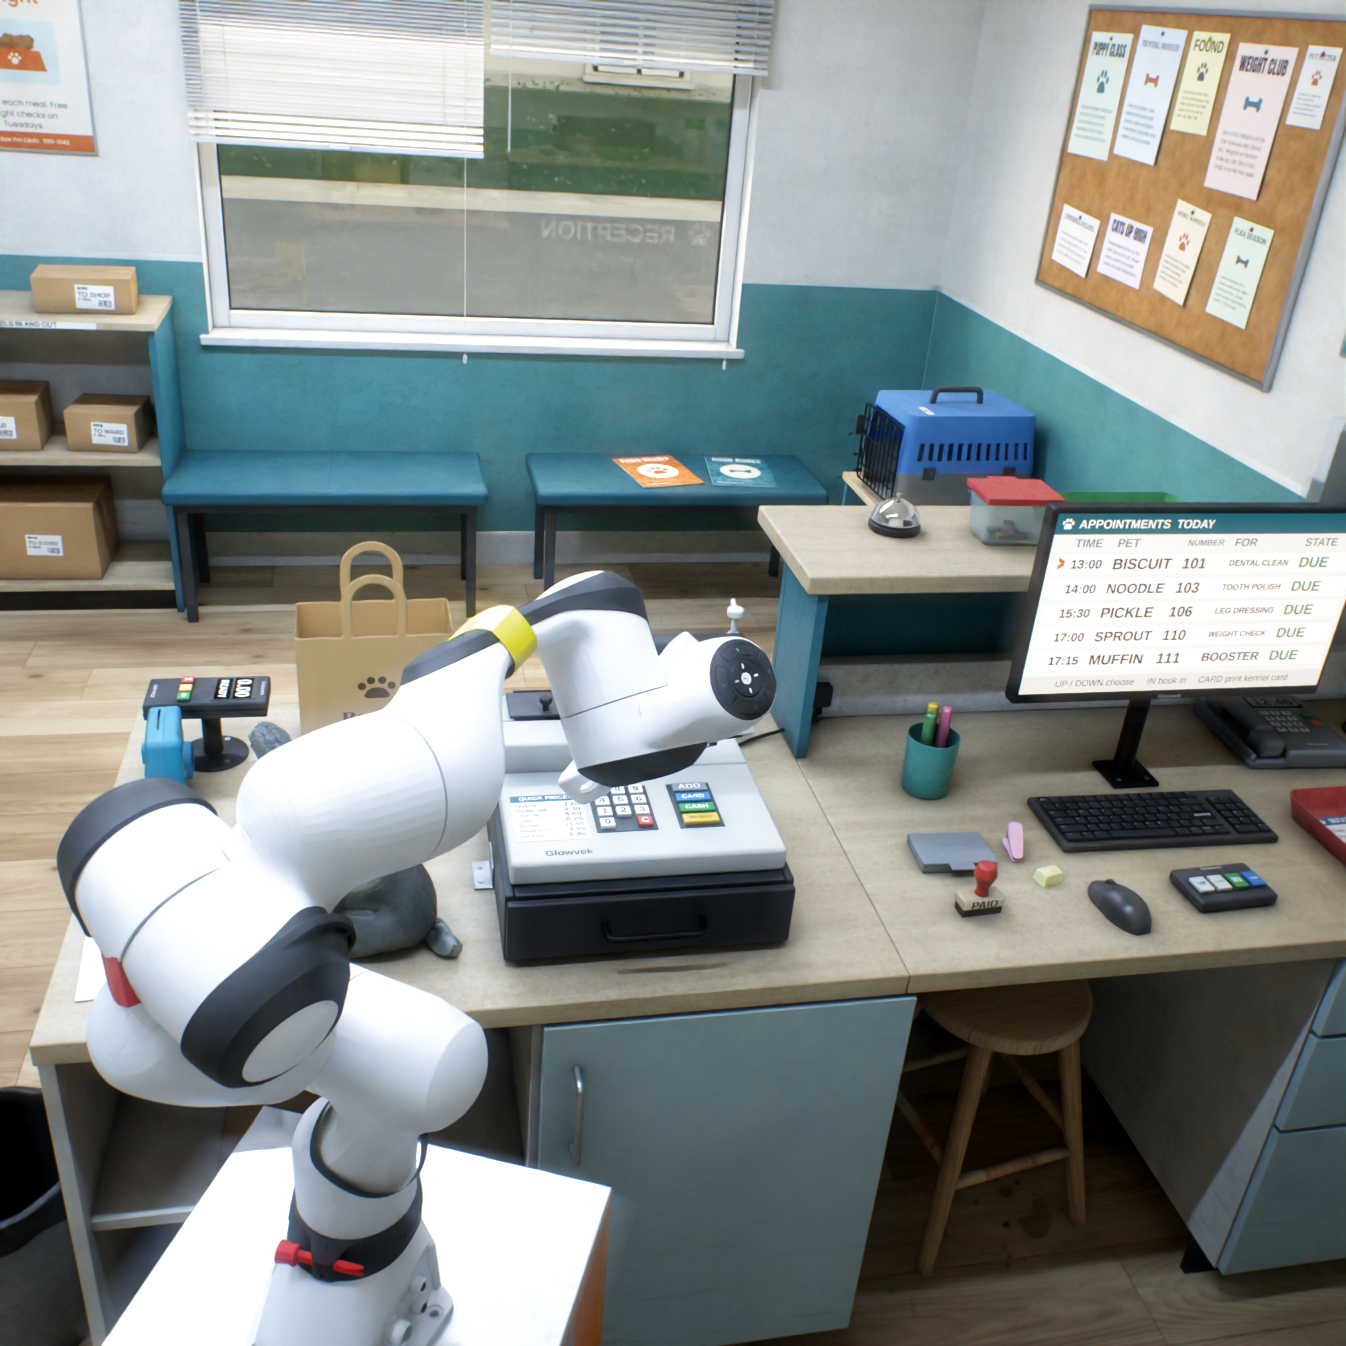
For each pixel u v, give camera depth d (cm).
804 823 189.9
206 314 400.7
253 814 80.6
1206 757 216.7
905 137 418.1
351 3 364.6
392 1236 117.6
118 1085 84.7
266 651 386.0
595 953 158.2
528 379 430.1
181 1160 167.3
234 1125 171.6
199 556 420.5
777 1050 162.7
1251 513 184.2
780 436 457.4
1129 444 331.5
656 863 157.5
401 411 426.7
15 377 396.0
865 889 176.8
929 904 174.8
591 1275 143.6
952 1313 205.5
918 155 421.6
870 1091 169.5
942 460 363.1
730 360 440.9
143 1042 83.5
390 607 197.8
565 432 441.1
